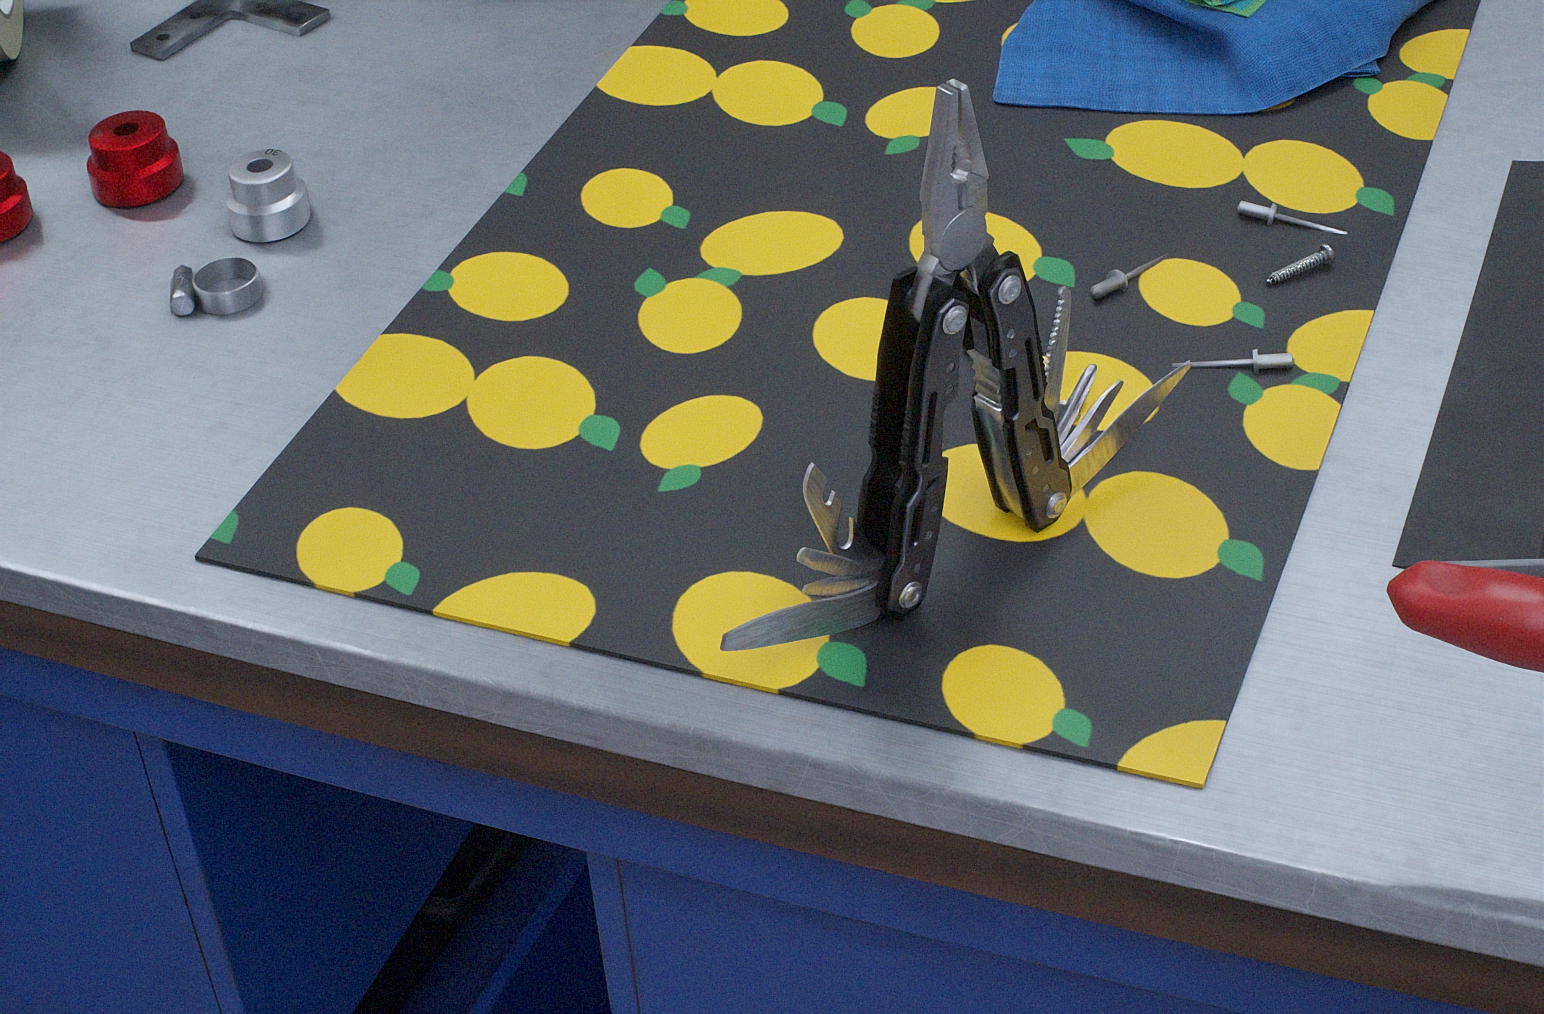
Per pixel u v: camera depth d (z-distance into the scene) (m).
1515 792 0.682
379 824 1.044
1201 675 0.722
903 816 0.709
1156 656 0.730
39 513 0.815
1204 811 0.684
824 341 0.858
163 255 0.929
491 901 1.640
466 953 1.607
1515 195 0.906
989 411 0.742
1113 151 0.940
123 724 0.849
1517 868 0.660
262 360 0.873
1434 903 0.655
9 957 1.009
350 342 0.878
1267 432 0.806
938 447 0.719
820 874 0.761
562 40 1.035
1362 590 0.749
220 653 0.779
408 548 0.787
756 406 0.832
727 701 0.729
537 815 0.794
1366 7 0.979
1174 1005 0.762
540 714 0.740
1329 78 0.964
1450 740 0.699
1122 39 1.003
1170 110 0.959
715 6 1.045
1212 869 0.677
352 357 0.871
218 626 0.771
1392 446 0.800
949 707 0.719
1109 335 0.851
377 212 0.942
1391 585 0.645
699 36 1.026
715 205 0.927
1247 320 0.853
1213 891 0.682
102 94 1.028
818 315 0.869
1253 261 0.880
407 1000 1.579
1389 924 0.665
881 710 0.720
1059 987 0.776
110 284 0.917
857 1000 0.817
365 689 0.763
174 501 0.815
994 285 0.703
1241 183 0.919
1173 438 0.806
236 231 0.932
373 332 0.881
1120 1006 0.771
